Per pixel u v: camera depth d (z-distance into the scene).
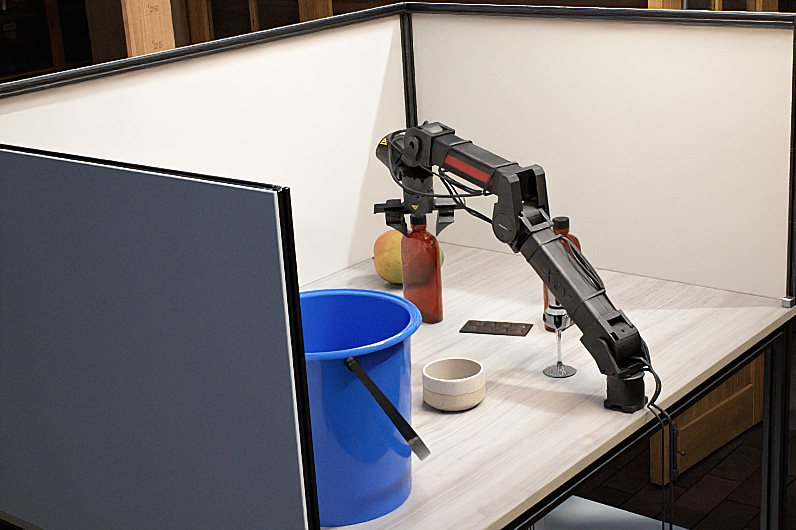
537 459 1.998
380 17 2.902
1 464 1.910
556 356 2.387
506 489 1.913
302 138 2.794
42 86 2.248
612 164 2.757
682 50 2.585
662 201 2.706
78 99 2.334
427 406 2.211
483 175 2.252
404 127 3.054
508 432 2.095
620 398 2.135
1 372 1.841
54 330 1.728
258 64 2.663
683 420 3.569
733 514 3.391
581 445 2.035
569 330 2.508
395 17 2.972
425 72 3.004
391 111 3.009
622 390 2.130
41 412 1.803
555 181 2.860
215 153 2.607
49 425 1.800
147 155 2.474
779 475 2.652
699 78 2.579
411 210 2.469
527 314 2.606
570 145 2.810
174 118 2.512
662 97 2.641
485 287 2.779
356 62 2.892
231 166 2.645
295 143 2.779
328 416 1.778
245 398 1.518
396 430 1.839
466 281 2.824
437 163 2.332
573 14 2.700
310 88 2.791
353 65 2.886
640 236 2.762
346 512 1.832
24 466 1.871
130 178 1.541
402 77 3.022
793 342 4.477
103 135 2.388
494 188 2.238
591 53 2.716
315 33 2.778
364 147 2.954
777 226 2.560
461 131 2.985
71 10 7.466
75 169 1.604
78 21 7.357
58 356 1.739
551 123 2.825
